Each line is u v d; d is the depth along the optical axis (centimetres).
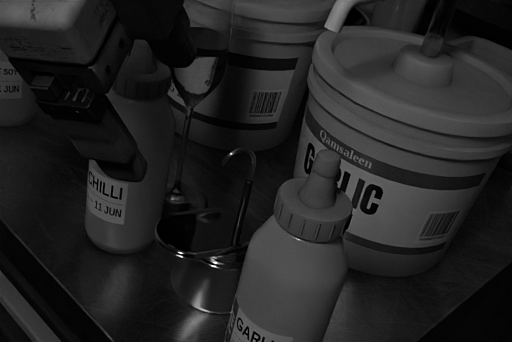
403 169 57.4
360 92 55.5
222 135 78.7
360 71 60.3
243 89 74.8
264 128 79.4
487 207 82.0
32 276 59.0
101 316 53.3
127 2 30.1
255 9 68.7
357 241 63.2
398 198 59.3
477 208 81.2
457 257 71.2
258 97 75.9
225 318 56.1
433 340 63.1
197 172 74.8
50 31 28.2
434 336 62.5
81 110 31.9
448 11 59.0
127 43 32.6
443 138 55.3
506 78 65.5
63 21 27.8
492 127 55.1
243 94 75.2
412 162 57.0
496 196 84.9
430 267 67.5
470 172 58.7
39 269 57.5
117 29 31.6
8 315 85.8
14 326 84.5
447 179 58.1
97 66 30.4
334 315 59.3
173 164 75.1
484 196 84.2
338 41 65.6
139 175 37.9
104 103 32.9
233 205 70.7
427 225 61.5
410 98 57.3
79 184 68.0
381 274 65.2
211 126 78.2
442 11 59.1
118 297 55.5
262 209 71.2
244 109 76.5
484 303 113.5
